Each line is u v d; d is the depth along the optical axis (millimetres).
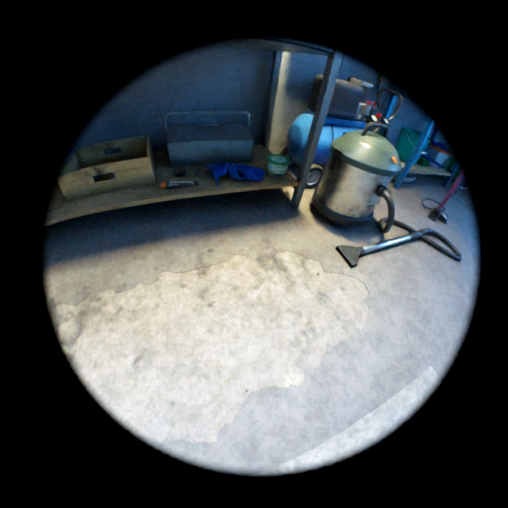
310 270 807
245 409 473
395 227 1096
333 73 596
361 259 884
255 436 433
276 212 1038
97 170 670
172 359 531
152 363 515
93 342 518
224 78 917
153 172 811
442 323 701
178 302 648
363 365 577
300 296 720
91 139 871
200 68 838
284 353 583
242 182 894
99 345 517
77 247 733
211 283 712
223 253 809
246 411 470
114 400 431
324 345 611
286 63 946
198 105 980
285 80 1022
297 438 437
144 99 852
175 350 549
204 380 508
